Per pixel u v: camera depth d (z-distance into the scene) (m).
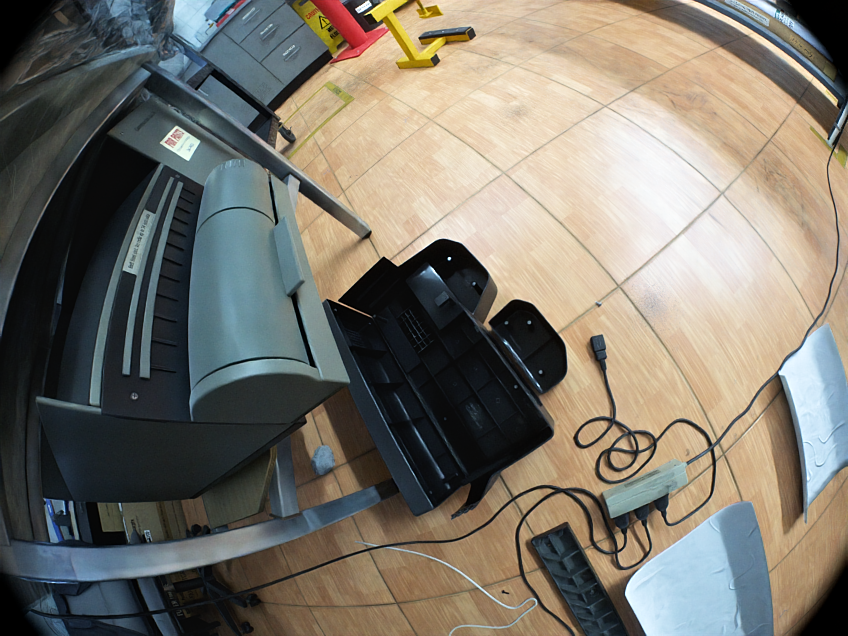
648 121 0.473
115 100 0.161
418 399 0.608
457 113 0.771
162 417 0.140
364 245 0.798
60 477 0.152
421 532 0.527
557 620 0.337
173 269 0.211
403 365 0.629
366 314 0.732
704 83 0.374
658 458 0.361
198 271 0.197
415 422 0.589
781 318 0.262
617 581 0.317
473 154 0.699
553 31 0.681
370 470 0.621
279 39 1.238
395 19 0.734
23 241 0.082
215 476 0.292
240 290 0.187
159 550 0.154
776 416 0.237
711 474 0.294
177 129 0.307
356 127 1.019
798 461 0.169
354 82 1.205
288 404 0.208
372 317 0.705
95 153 0.208
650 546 0.305
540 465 0.463
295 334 0.204
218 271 0.192
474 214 0.653
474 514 0.491
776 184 0.267
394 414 0.558
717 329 0.349
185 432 0.166
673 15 0.407
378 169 0.864
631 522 0.349
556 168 0.577
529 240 0.574
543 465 0.460
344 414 0.692
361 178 0.893
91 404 0.096
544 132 0.612
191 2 0.782
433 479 0.496
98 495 0.178
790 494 0.158
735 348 0.322
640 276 0.448
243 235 0.222
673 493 0.326
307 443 0.731
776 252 0.277
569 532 0.397
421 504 0.381
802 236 0.225
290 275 0.228
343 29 1.248
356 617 0.525
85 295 0.158
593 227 0.512
